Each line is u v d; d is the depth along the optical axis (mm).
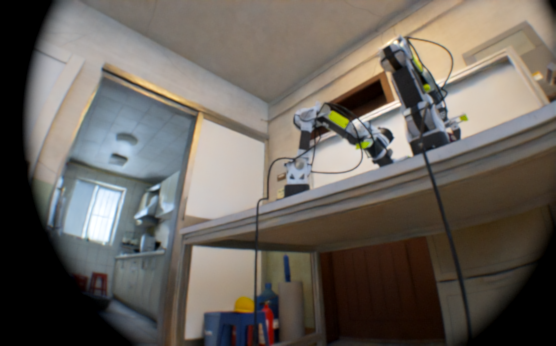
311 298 1866
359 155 1542
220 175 2385
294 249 1313
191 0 2117
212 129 2538
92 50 1921
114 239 4347
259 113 3252
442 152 401
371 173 478
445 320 989
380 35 2430
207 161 2341
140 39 2340
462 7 1877
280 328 1680
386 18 2391
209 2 2151
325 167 1693
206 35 2456
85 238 4070
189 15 2245
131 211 4812
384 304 1645
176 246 1798
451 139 786
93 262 3879
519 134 337
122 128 3381
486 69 1191
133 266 3276
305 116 867
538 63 1174
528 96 1007
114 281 3824
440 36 1939
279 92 3283
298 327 1661
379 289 1716
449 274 1069
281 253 2268
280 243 1260
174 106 2355
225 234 743
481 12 1742
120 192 4936
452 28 1883
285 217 613
